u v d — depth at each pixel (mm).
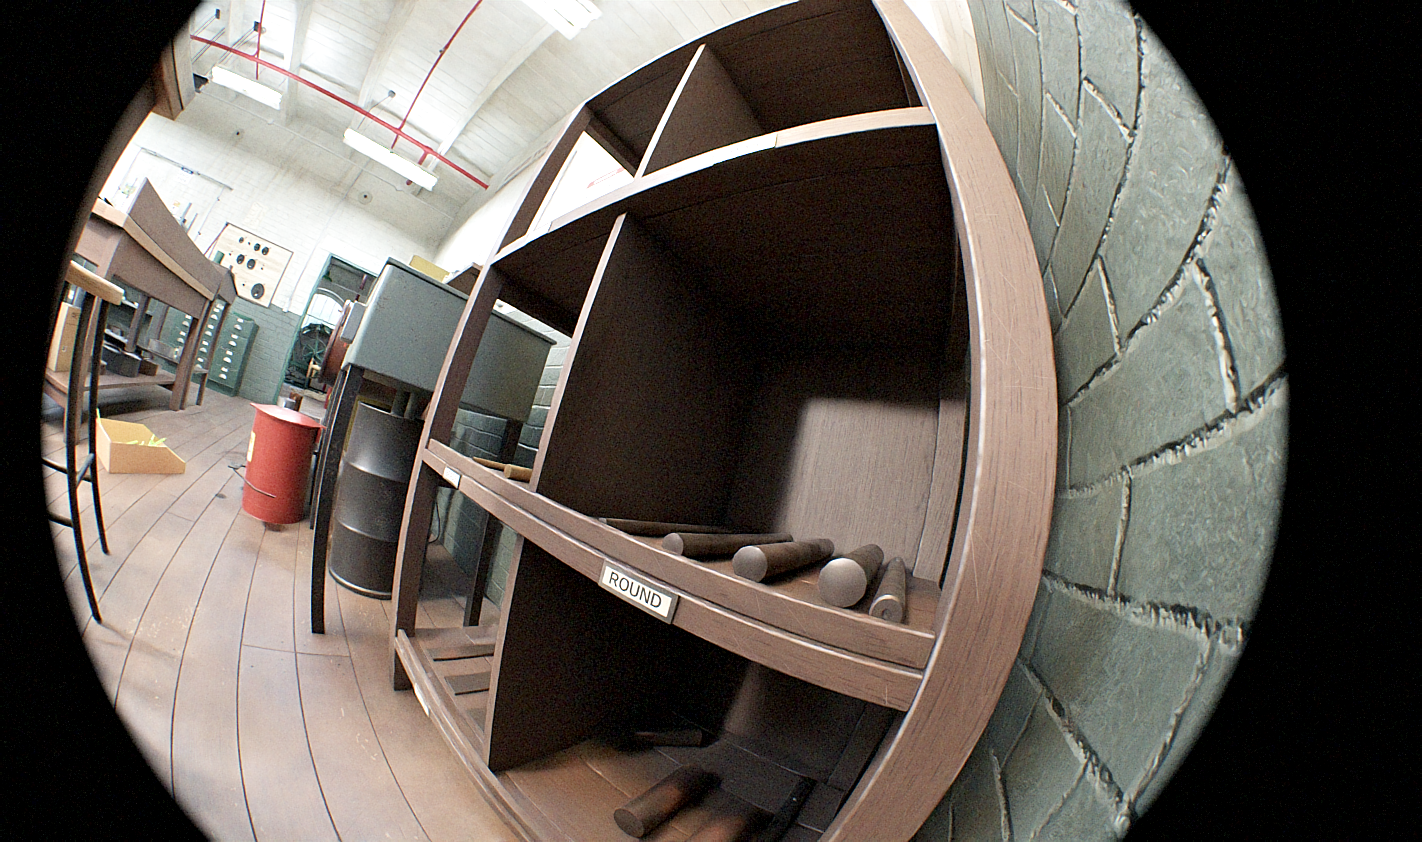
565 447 387
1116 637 62
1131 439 93
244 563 530
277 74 1207
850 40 397
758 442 690
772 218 369
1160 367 64
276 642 392
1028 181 211
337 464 591
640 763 408
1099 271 118
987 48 156
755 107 647
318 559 544
